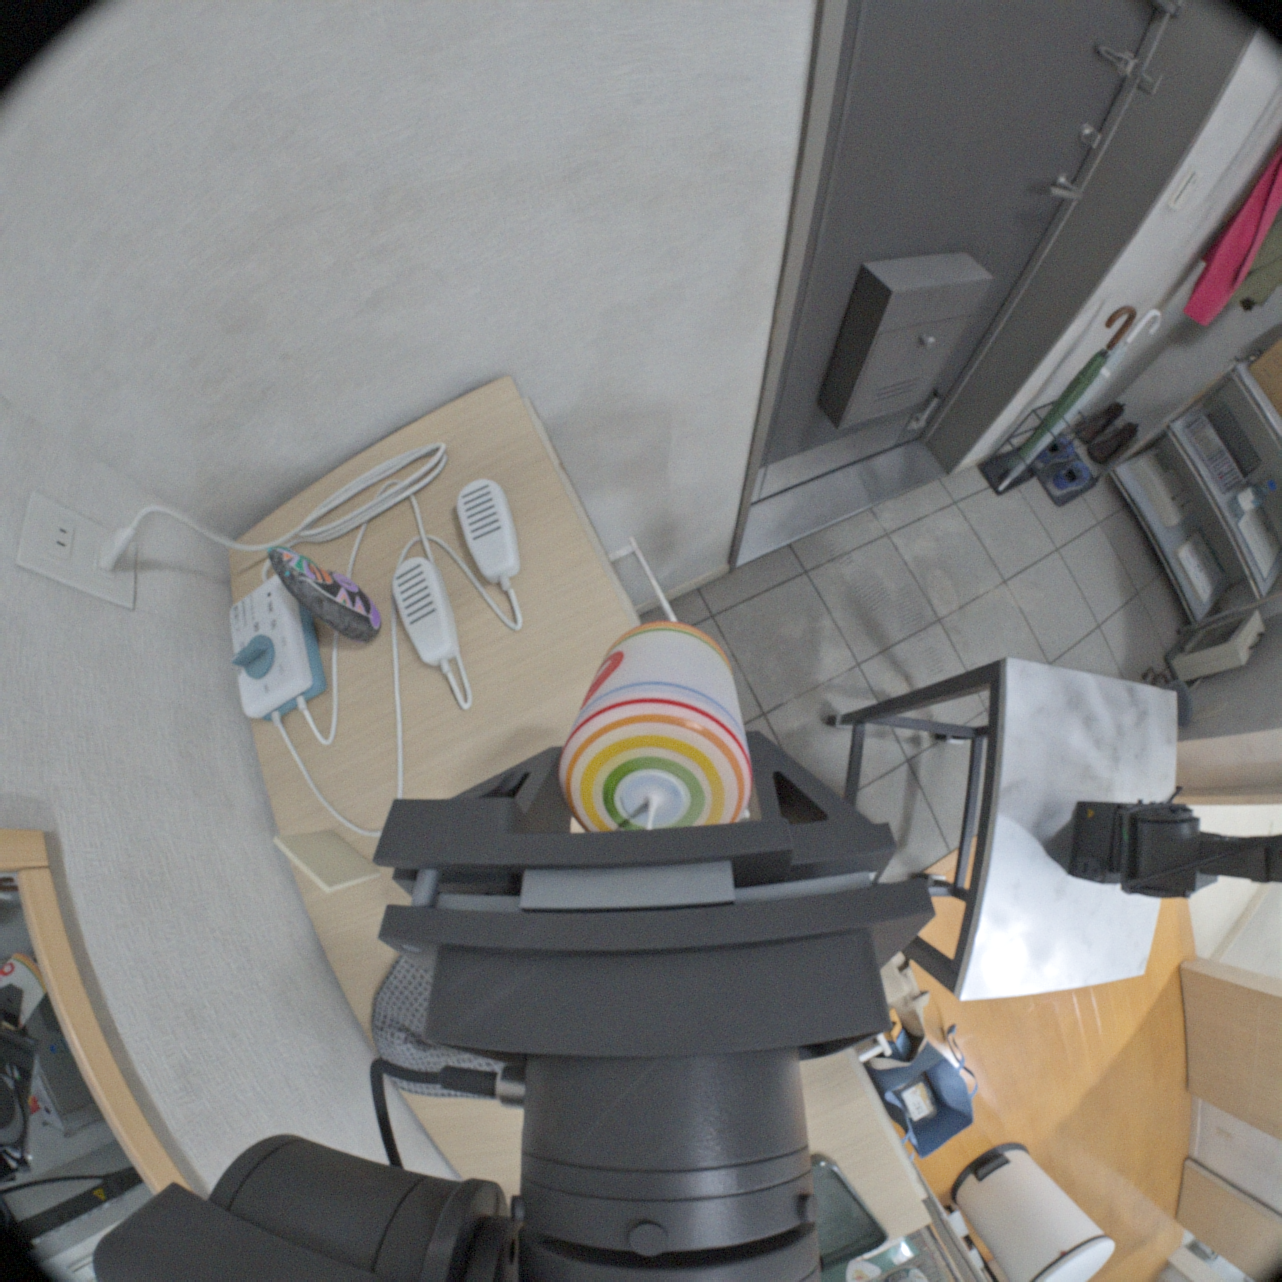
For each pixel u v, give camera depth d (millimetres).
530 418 405
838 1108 270
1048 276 680
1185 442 941
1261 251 330
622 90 206
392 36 107
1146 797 454
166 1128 99
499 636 361
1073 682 494
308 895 323
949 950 1109
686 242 374
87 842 158
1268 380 573
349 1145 208
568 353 457
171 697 281
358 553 385
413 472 399
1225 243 372
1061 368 938
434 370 396
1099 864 389
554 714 347
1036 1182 687
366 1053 292
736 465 841
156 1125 94
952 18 185
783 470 1274
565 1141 56
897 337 740
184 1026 160
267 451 363
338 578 329
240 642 329
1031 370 888
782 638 1320
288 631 330
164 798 239
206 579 366
